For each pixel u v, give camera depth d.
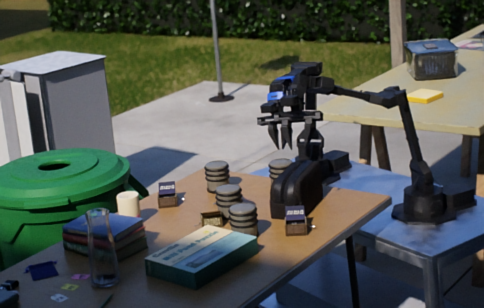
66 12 11.441
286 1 9.407
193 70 8.541
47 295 2.491
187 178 3.317
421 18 8.607
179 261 2.495
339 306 3.303
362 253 4.218
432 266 2.751
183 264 2.474
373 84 4.343
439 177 5.205
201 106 7.286
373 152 5.746
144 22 10.726
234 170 5.663
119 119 7.140
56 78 4.847
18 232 3.425
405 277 4.035
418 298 3.310
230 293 2.391
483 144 3.868
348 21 9.094
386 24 8.850
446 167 5.356
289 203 2.797
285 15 9.518
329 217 2.829
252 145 6.134
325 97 7.182
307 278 3.543
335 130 6.286
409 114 2.955
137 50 9.762
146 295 2.428
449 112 3.766
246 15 9.834
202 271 2.439
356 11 8.968
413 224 2.980
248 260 2.578
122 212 2.895
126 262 2.648
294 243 2.662
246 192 3.114
